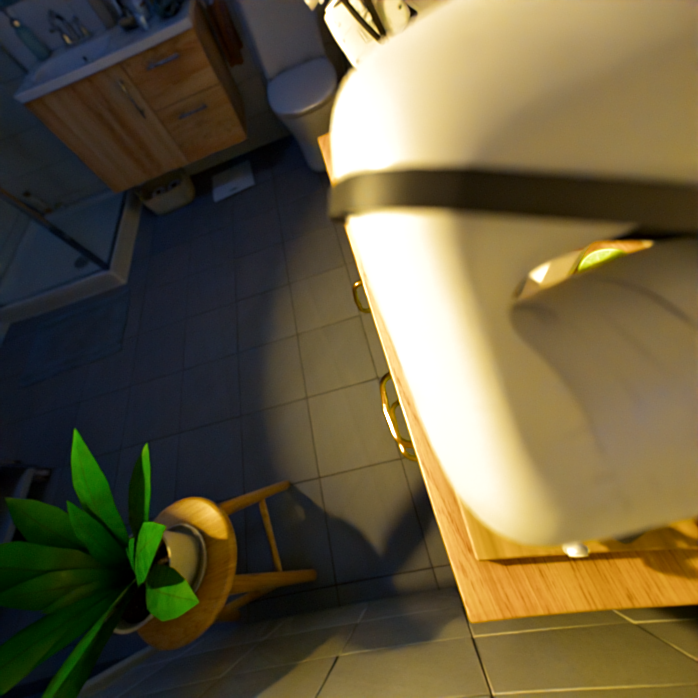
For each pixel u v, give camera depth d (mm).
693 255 120
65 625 544
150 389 1586
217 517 774
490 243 88
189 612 701
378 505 1082
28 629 531
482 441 104
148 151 1842
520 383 98
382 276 112
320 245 1729
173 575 518
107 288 2056
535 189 82
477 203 82
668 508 104
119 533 607
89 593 593
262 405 1376
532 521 108
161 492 1317
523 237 91
